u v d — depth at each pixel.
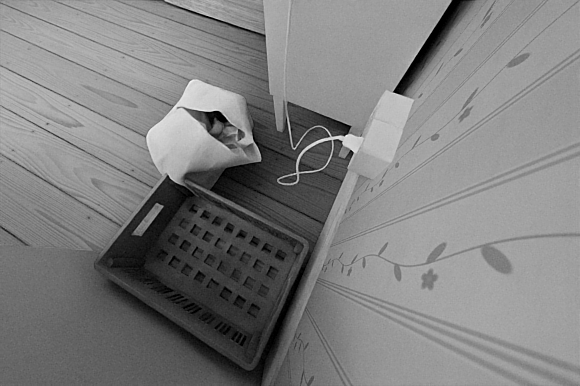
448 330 0.083
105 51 0.844
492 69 0.140
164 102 0.744
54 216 0.583
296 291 0.489
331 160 0.651
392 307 0.125
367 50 0.341
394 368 0.101
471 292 0.081
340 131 0.693
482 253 0.084
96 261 0.404
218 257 0.529
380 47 0.328
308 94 0.481
